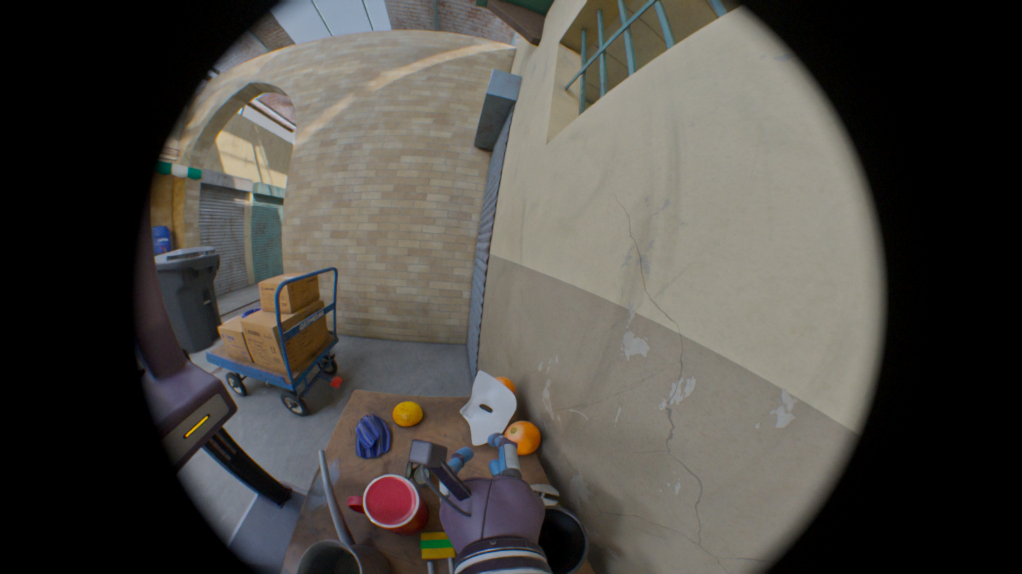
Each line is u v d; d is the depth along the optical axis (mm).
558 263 383
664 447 119
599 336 256
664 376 146
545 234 444
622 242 219
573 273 331
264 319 513
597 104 218
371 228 1534
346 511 111
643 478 124
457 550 51
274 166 1872
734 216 80
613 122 196
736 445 55
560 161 369
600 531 133
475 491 90
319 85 640
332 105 847
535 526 69
